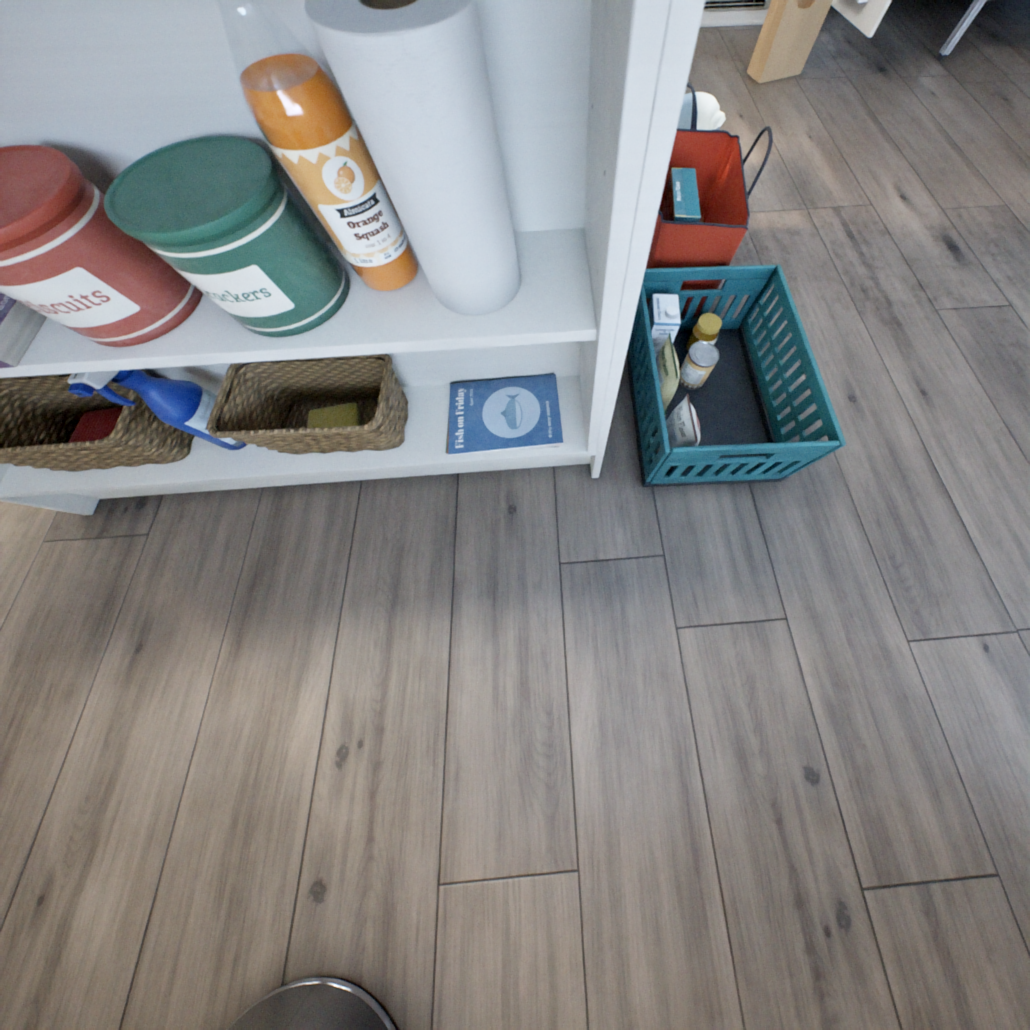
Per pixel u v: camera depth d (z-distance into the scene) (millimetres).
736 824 642
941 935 589
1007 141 1437
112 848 632
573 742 689
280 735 694
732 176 948
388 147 269
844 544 831
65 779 669
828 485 886
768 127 802
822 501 870
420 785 664
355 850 630
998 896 606
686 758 679
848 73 1642
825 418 713
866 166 1376
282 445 673
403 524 851
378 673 733
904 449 922
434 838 636
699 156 1005
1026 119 1496
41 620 773
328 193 327
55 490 705
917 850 629
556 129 380
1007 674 730
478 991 566
